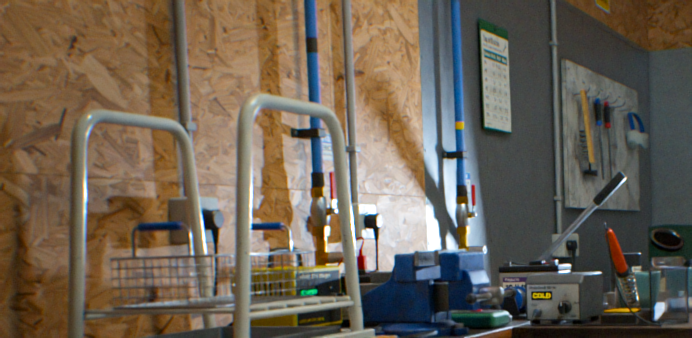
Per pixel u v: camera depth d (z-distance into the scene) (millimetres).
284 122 2263
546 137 3768
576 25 4072
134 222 1843
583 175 4093
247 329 1483
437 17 2948
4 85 1586
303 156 2331
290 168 2285
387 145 2685
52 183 1672
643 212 5004
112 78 1792
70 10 1705
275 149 2233
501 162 3383
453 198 3050
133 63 1839
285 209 2268
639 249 4941
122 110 1815
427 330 1837
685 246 4362
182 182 1959
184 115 1934
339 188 1727
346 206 1734
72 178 1593
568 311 1998
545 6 3752
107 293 1784
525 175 3579
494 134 3328
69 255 1595
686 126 5045
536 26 3670
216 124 2050
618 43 4603
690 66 5011
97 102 1761
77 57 1720
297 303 1630
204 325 1885
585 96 3963
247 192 1483
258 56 2176
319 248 2314
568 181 3930
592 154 3970
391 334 1843
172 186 1934
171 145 1931
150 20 1878
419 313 1854
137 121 1706
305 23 2275
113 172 1796
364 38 2575
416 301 1854
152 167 1884
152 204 1885
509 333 2002
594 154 4222
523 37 3556
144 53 1864
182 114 1934
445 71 2997
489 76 3254
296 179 2306
